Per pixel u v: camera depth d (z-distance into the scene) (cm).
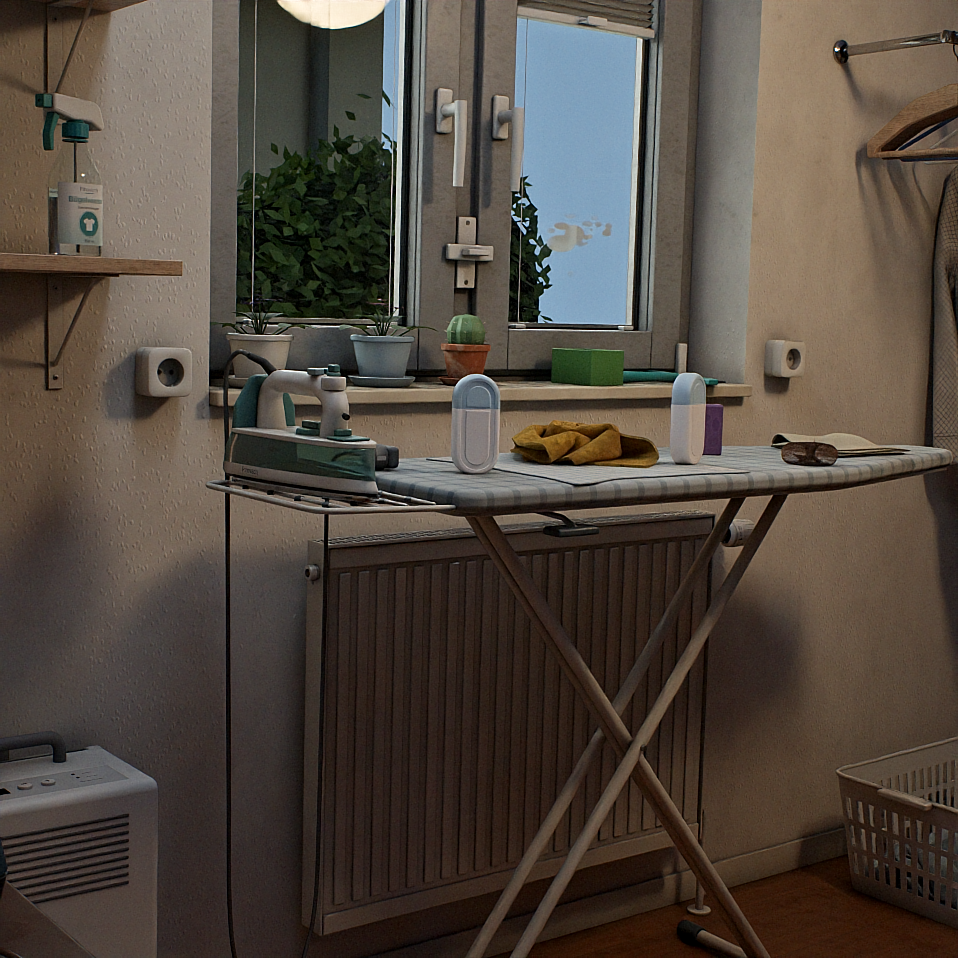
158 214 216.4
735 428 289.7
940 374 318.4
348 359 252.9
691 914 287.4
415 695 241.0
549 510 199.7
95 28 208.2
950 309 315.8
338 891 236.2
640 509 277.4
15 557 209.2
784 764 308.1
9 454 207.2
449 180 261.2
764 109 285.5
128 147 212.7
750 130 285.8
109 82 210.1
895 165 309.1
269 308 233.2
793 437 261.3
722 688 295.1
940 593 332.7
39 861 191.3
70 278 209.7
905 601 325.8
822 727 313.9
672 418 227.1
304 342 247.7
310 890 236.5
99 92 209.4
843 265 303.0
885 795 288.8
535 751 257.1
